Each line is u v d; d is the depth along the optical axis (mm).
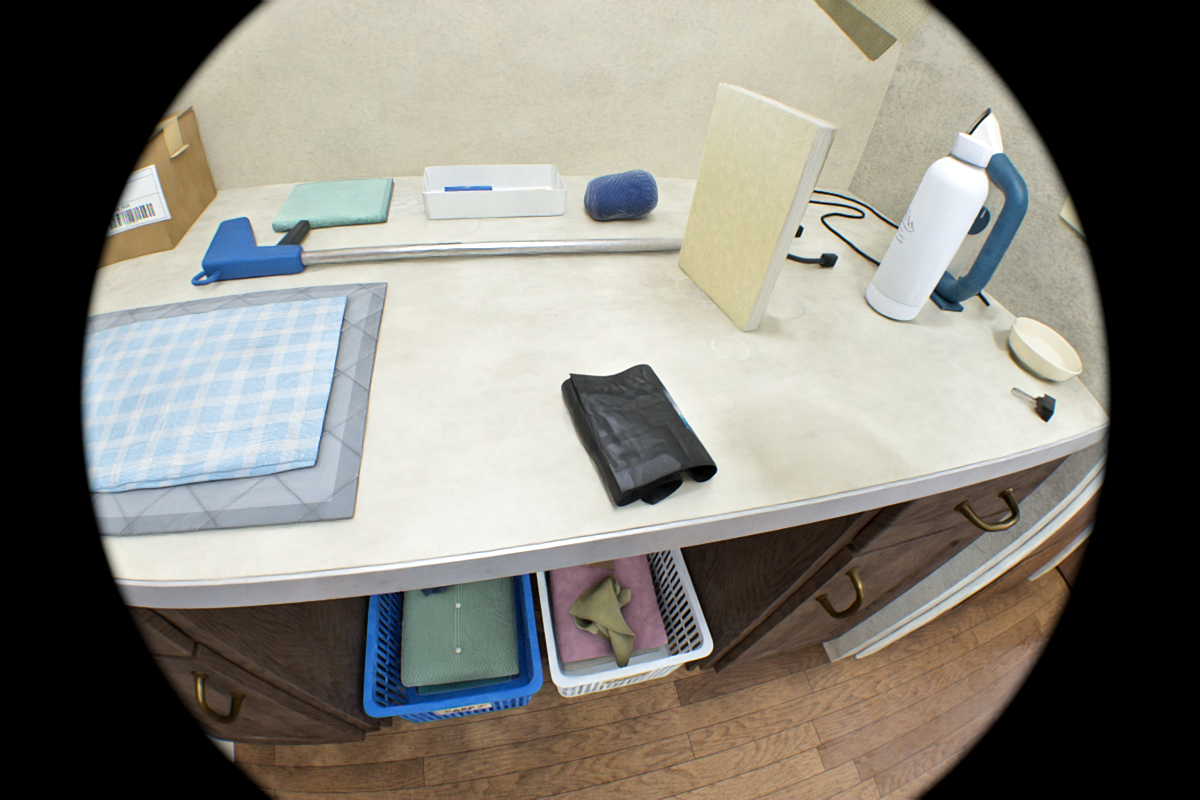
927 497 437
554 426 362
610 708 966
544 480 325
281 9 499
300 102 599
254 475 292
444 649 909
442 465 326
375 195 615
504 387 388
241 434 311
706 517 317
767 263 425
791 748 923
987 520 591
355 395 357
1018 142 536
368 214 574
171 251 508
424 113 657
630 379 384
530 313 469
